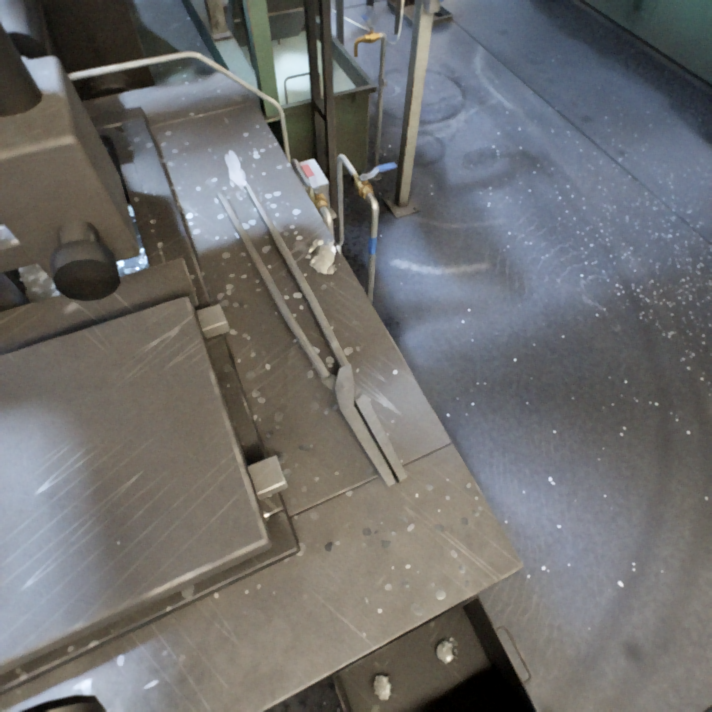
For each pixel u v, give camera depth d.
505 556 0.440
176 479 0.414
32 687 0.381
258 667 0.391
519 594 1.355
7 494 0.404
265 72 1.023
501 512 1.477
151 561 0.378
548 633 1.305
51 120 0.450
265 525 0.403
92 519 0.394
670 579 1.383
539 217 2.196
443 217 2.184
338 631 0.405
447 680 1.241
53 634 0.350
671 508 1.493
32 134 0.438
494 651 1.188
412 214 2.191
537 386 1.718
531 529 1.451
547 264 2.039
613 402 1.689
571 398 1.695
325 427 0.505
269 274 0.609
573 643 1.293
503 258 2.053
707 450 1.599
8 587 0.366
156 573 0.374
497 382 1.724
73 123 0.457
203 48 1.798
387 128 2.546
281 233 0.659
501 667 1.180
